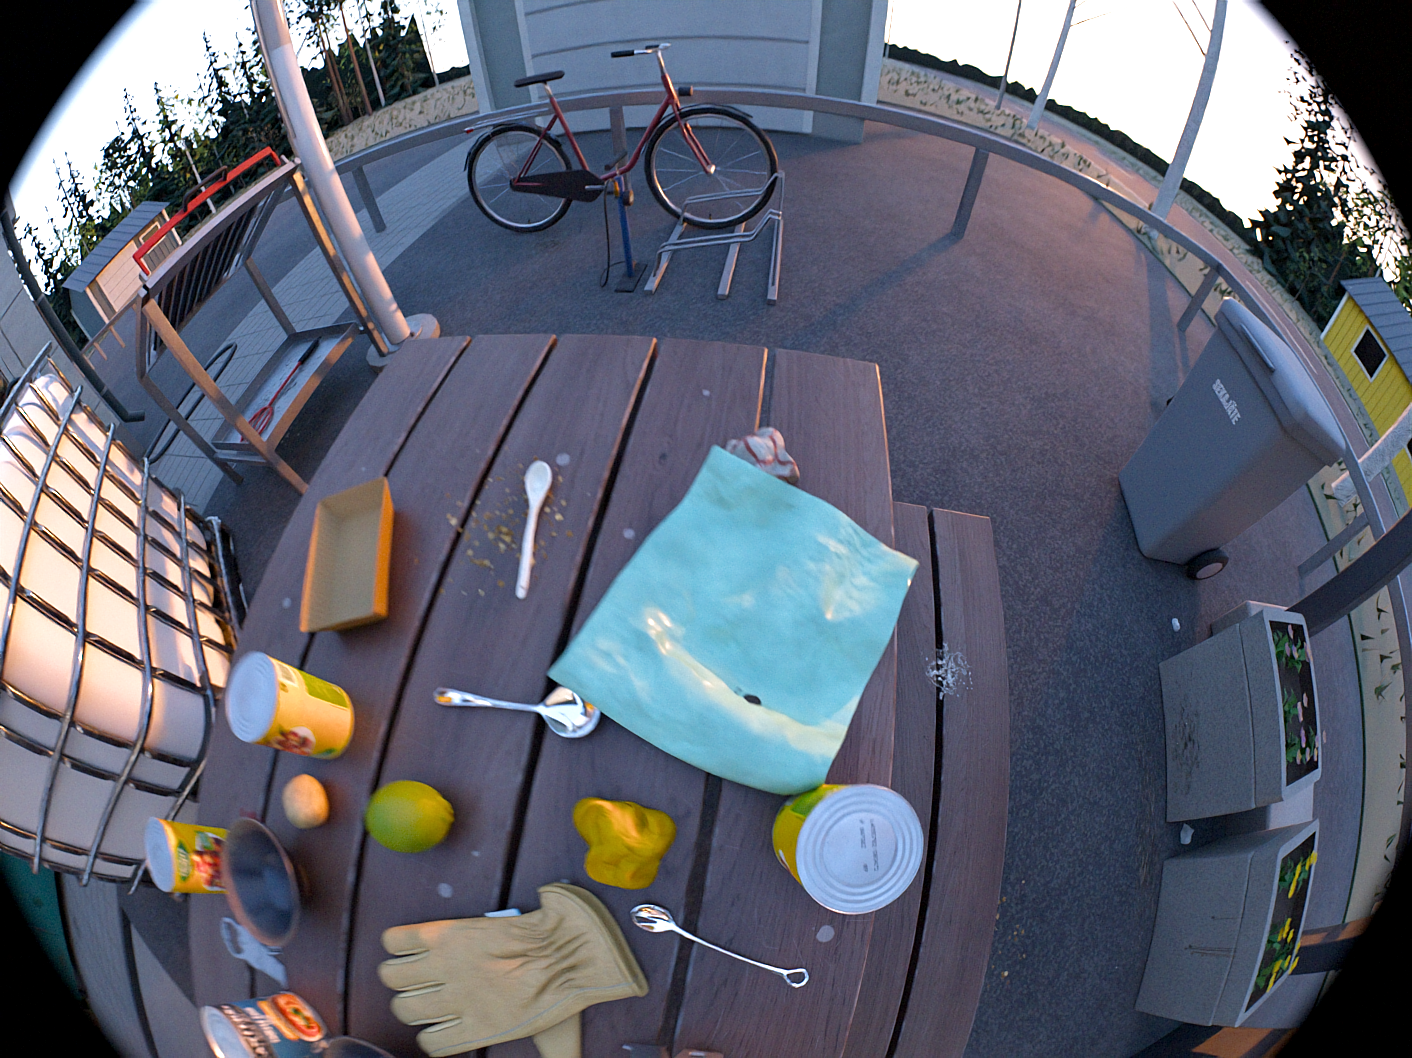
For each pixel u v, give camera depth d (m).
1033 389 1.559
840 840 0.215
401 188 3.392
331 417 1.582
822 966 0.246
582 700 0.349
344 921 0.243
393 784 0.276
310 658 0.366
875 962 0.433
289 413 1.263
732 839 0.301
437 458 0.485
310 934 0.227
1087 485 1.322
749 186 2.542
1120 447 1.418
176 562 0.840
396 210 2.958
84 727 0.280
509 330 1.762
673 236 2.077
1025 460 1.373
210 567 1.123
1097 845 0.764
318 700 0.300
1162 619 1.055
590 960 0.237
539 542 0.427
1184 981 0.330
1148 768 0.836
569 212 2.401
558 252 2.107
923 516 0.769
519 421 0.506
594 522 0.444
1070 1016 0.507
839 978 0.239
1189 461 0.909
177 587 0.775
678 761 0.331
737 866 0.290
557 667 0.351
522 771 0.327
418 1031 0.197
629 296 1.839
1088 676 1.000
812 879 0.206
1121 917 0.632
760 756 0.295
